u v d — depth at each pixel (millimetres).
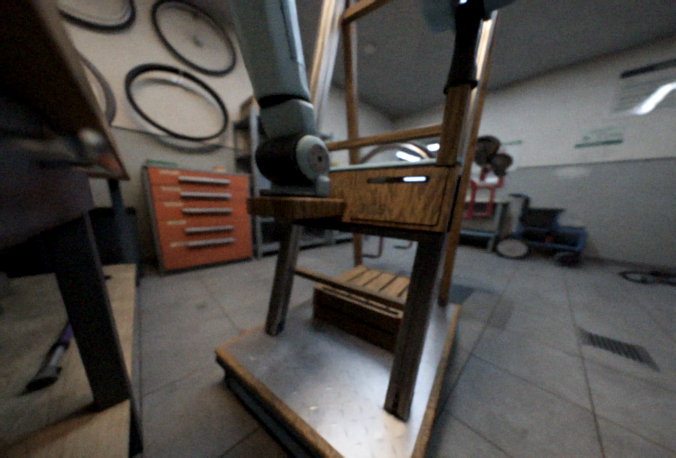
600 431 519
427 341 641
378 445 364
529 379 668
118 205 1120
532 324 979
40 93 153
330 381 489
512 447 479
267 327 652
